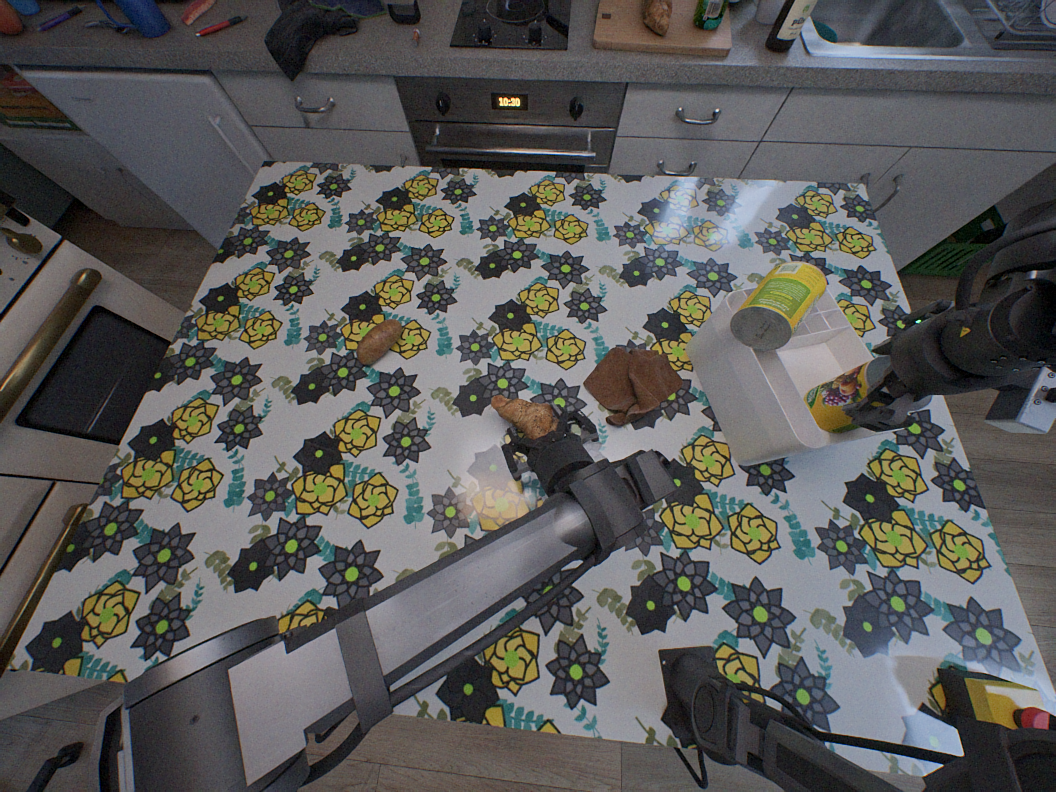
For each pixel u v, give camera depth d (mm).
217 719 155
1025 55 749
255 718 157
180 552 548
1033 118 822
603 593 515
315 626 185
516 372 649
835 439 487
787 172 991
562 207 797
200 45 837
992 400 1412
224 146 1050
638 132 928
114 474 595
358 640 183
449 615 206
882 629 492
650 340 667
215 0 909
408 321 694
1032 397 285
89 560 546
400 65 821
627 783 1015
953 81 758
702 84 803
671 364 648
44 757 1064
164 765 144
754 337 472
